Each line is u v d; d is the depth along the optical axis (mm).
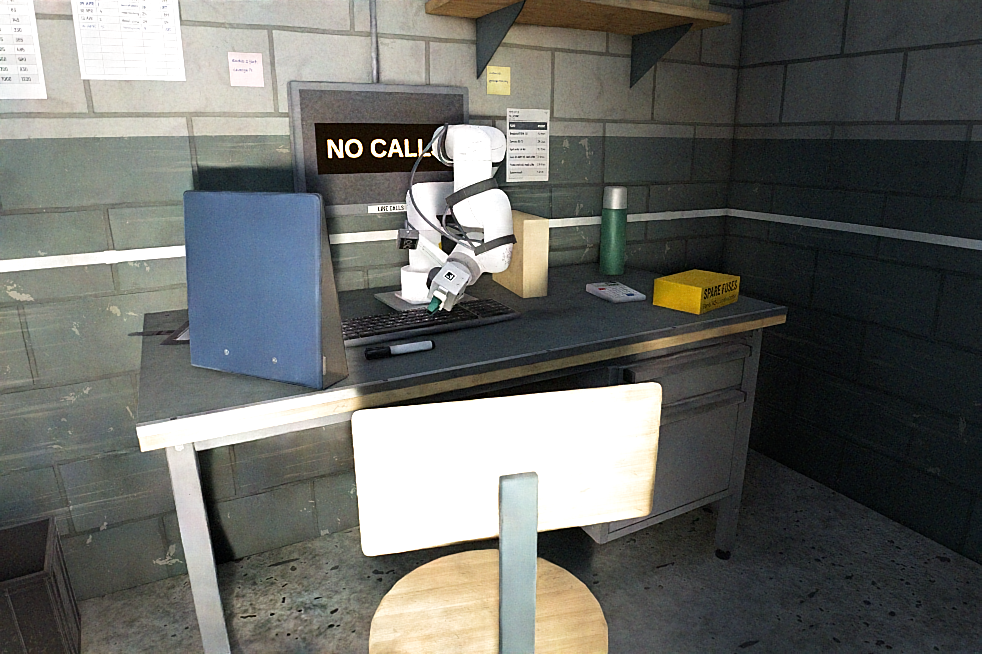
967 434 1657
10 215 1276
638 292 1594
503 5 1509
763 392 2268
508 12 1517
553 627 829
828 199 1939
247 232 993
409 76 1619
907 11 1643
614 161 2004
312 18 1471
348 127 1478
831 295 1975
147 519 1569
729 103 2184
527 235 1549
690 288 1441
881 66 1730
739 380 1535
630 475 661
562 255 1995
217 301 1042
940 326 1688
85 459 1463
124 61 1308
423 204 1457
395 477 596
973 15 1503
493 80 1734
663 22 1704
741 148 2208
